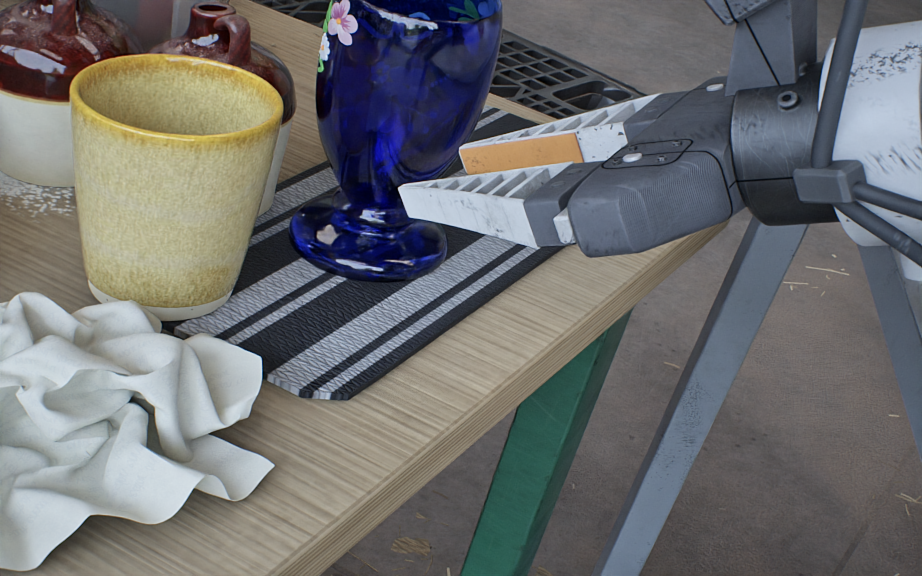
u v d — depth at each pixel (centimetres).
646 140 41.4
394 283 62.0
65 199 64.0
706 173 38.7
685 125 41.9
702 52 321.8
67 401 46.7
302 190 68.0
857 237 38.9
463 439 56.2
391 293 61.2
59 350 45.7
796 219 40.4
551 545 163.1
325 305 59.4
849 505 180.3
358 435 52.7
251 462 49.1
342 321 58.5
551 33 314.8
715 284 225.7
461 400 55.9
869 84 36.5
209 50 59.3
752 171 39.3
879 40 37.4
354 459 51.4
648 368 200.2
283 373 54.6
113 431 48.7
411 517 163.0
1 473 46.7
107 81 53.8
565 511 169.0
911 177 36.1
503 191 42.6
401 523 161.8
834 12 367.6
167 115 56.4
